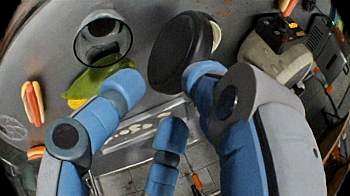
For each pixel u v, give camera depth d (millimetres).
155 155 107
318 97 620
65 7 128
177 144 108
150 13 201
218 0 216
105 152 568
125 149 626
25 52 133
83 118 60
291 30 237
